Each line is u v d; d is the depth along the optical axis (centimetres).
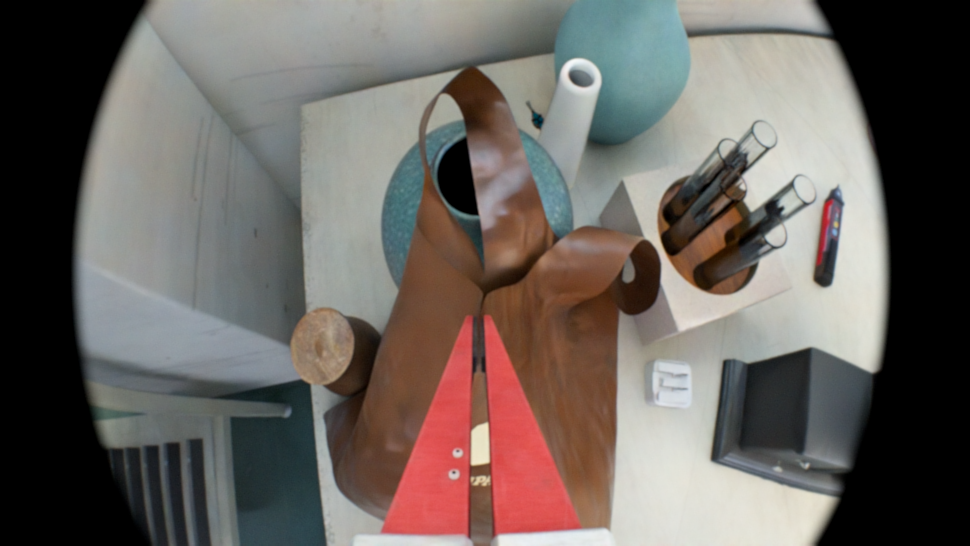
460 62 57.6
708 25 59.7
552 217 31.3
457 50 55.4
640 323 40.1
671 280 34.3
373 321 42.0
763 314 42.2
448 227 23.9
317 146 48.7
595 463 31.0
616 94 38.3
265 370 78.9
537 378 28.0
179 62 43.6
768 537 34.9
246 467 102.1
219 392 91.1
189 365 61.9
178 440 73.4
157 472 70.1
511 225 27.6
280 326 64.0
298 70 51.2
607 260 28.1
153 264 35.9
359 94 51.2
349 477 23.3
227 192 53.3
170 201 40.0
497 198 27.7
